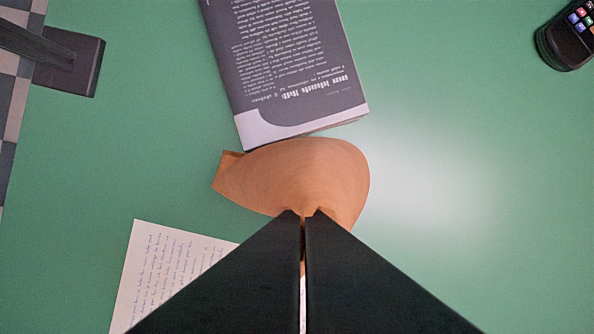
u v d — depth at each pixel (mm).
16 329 374
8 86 1107
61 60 338
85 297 373
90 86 357
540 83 362
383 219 367
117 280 372
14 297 374
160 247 370
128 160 369
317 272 66
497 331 368
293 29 305
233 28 303
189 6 365
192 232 370
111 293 372
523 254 366
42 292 373
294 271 67
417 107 364
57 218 371
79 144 369
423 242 367
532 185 364
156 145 368
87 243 371
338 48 306
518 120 363
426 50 363
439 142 365
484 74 363
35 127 369
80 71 356
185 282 371
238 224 369
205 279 63
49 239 372
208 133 367
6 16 1103
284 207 127
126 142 369
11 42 278
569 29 341
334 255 75
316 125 306
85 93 356
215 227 369
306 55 305
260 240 87
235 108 305
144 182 369
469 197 366
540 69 362
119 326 372
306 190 127
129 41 366
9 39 276
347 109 306
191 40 366
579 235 365
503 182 365
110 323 373
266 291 58
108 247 371
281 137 305
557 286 366
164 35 366
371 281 62
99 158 369
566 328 367
